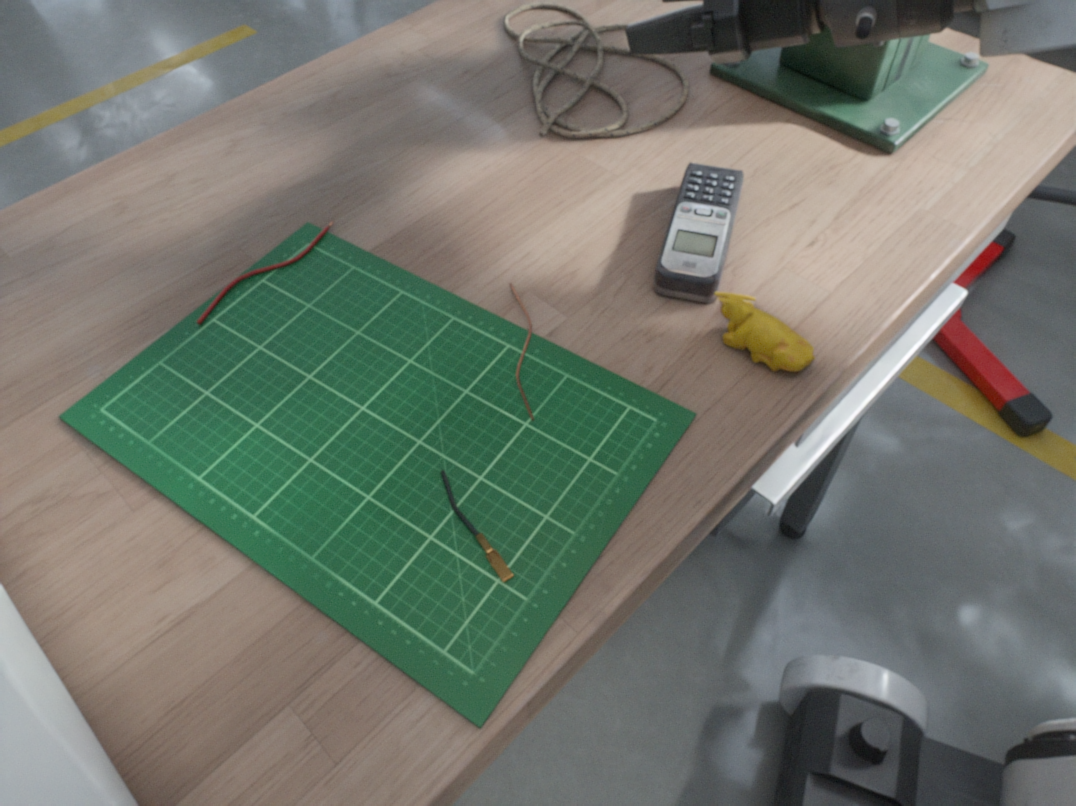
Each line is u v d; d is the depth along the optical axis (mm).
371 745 411
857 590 1385
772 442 521
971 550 1425
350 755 408
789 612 1364
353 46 850
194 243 659
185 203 692
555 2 898
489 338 580
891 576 1399
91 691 432
